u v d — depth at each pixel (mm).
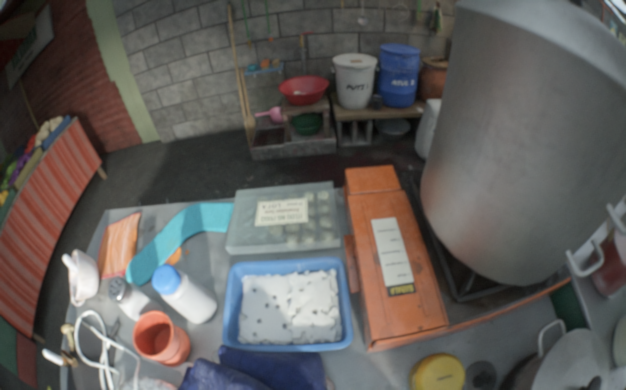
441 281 271
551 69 93
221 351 242
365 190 370
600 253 137
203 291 307
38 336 582
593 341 137
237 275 350
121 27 1233
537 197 142
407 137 1987
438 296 252
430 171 272
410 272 273
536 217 151
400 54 1429
